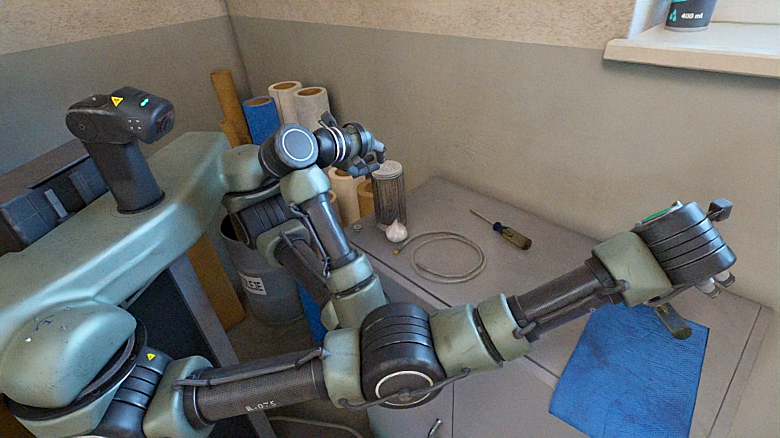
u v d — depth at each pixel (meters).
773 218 0.642
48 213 0.560
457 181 1.143
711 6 0.663
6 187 0.545
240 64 1.845
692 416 0.559
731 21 0.713
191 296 0.854
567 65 0.773
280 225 0.827
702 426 0.548
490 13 0.842
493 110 0.945
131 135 0.503
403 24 1.031
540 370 0.642
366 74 1.229
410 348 0.449
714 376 0.605
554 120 0.843
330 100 1.442
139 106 0.491
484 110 0.964
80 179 0.602
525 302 0.462
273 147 0.561
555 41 0.769
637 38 0.680
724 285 0.535
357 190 1.266
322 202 0.596
